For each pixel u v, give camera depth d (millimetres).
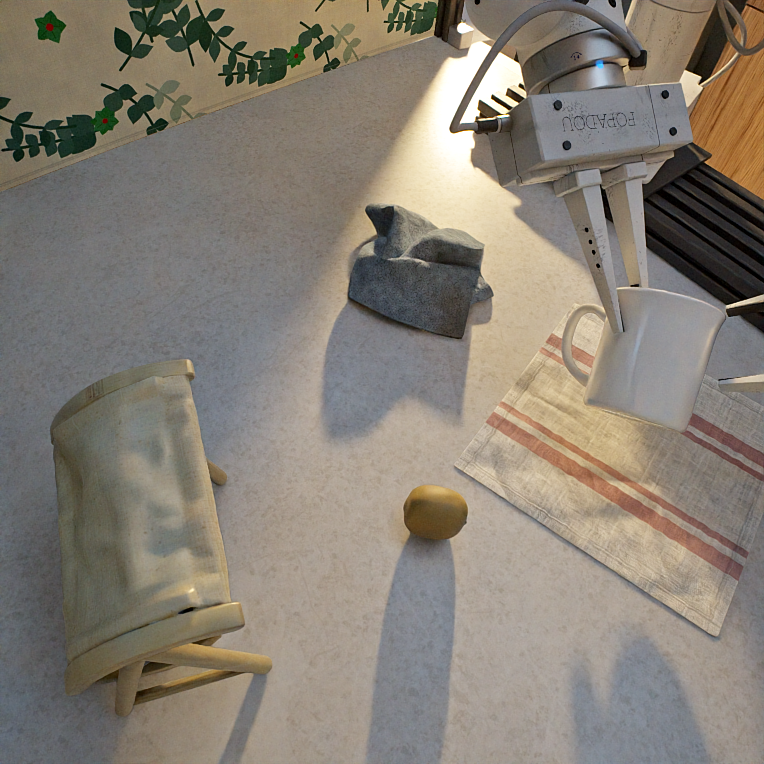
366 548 471
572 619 449
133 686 327
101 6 616
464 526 486
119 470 322
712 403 571
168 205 681
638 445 539
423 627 439
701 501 511
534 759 394
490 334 603
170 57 704
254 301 607
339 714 403
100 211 669
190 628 278
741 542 491
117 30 644
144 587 289
